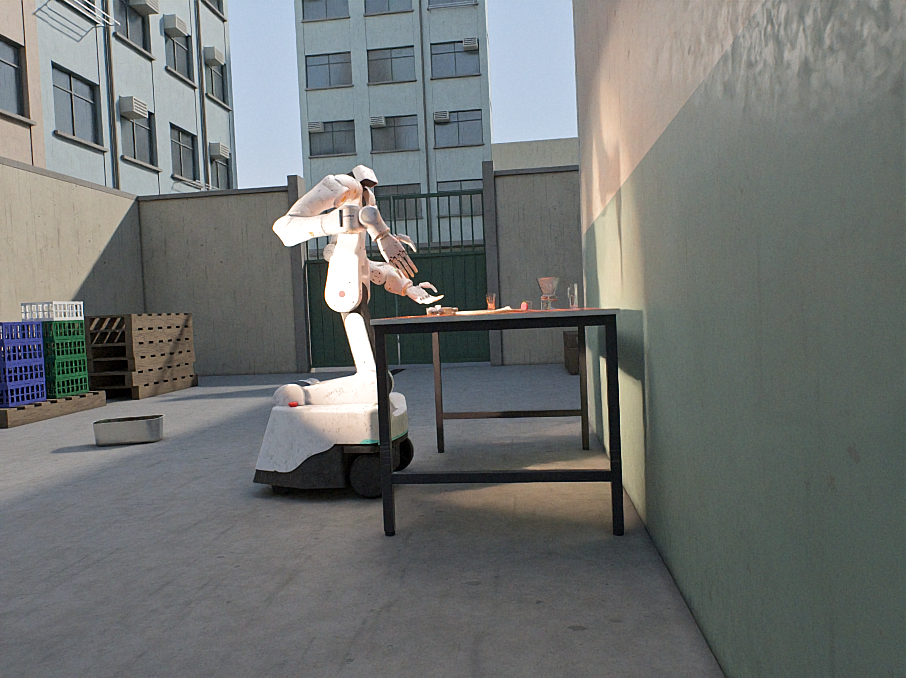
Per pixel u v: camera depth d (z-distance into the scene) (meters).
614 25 2.441
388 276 2.999
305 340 8.926
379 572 1.929
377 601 1.735
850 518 0.768
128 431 4.163
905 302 0.637
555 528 2.240
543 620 1.588
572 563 1.930
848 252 0.746
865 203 0.704
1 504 2.880
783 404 0.957
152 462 3.610
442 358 8.862
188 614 1.710
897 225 0.646
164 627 1.643
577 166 8.438
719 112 1.205
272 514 2.549
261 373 9.081
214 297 9.122
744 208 1.090
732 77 1.123
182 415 5.389
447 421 4.504
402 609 1.682
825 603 0.844
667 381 1.762
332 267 2.829
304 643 1.530
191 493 2.918
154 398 6.715
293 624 1.627
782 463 0.971
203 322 9.155
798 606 0.933
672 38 1.543
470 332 8.803
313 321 9.058
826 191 0.793
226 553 2.145
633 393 2.357
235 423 4.843
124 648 1.545
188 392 7.142
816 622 0.874
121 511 2.686
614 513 2.139
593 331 3.716
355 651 1.483
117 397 6.969
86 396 6.030
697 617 1.537
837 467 0.795
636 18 1.991
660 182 1.745
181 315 7.553
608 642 1.471
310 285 9.044
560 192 8.505
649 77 1.832
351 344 2.865
